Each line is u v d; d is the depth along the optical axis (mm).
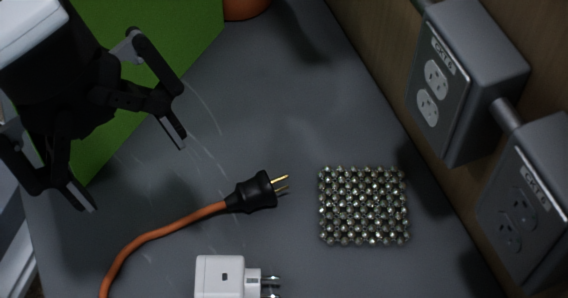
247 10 887
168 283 703
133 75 755
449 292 684
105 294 689
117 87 511
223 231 734
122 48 505
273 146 792
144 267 714
